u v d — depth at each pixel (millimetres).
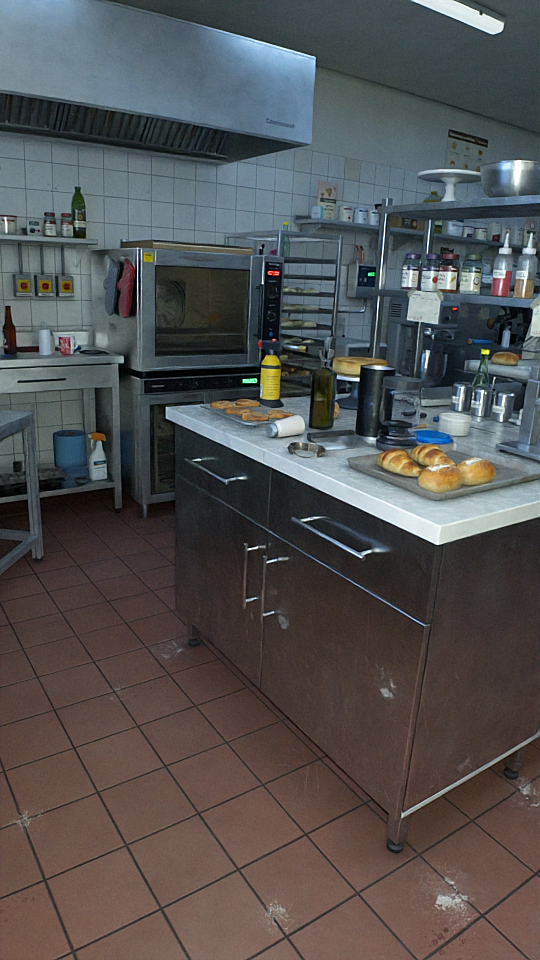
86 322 3807
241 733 1926
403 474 1457
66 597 2679
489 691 1500
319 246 4581
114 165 3633
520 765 1769
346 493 1391
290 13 3322
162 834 1549
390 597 1353
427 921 1351
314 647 1617
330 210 4342
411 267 2346
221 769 1776
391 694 1391
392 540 1325
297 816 1627
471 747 1531
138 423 3383
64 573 2892
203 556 2083
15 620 2478
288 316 4526
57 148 3437
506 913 1372
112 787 1691
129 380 3410
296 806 1659
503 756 1646
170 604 2670
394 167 4756
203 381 3492
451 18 3252
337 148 4434
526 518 1337
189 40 2755
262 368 2170
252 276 3461
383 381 1663
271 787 1720
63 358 3201
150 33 2656
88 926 1303
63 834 1529
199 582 2135
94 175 3588
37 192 3447
